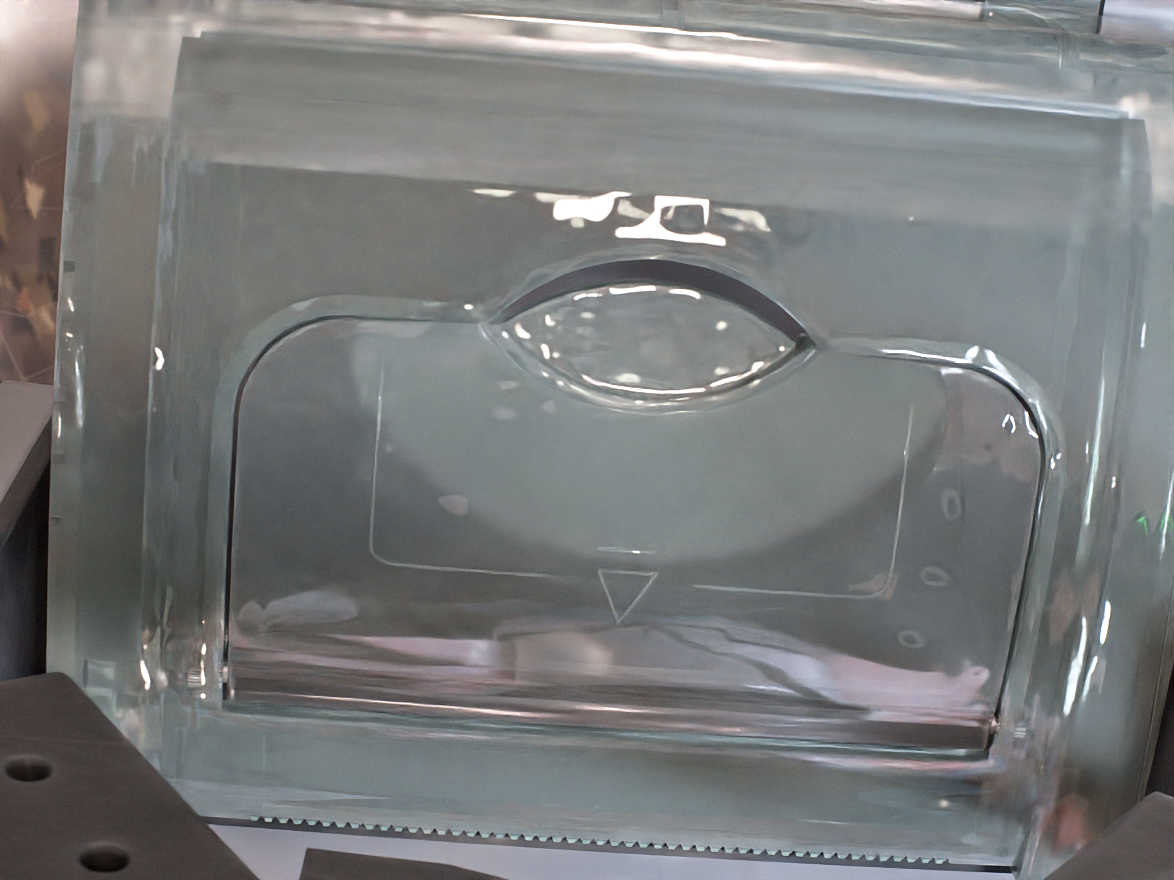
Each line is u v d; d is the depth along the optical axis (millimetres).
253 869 177
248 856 177
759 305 203
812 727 169
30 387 187
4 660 167
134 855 119
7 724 129
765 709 168
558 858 178
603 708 168
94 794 124
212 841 121
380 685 167
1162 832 132
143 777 126
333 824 178
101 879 117
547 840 179
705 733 169
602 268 202
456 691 167
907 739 169
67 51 199
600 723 168
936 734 169
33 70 199
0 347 207
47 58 199
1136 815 133
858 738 169
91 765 126
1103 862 128
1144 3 173
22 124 201
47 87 200
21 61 199
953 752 172
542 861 178
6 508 167
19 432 179
